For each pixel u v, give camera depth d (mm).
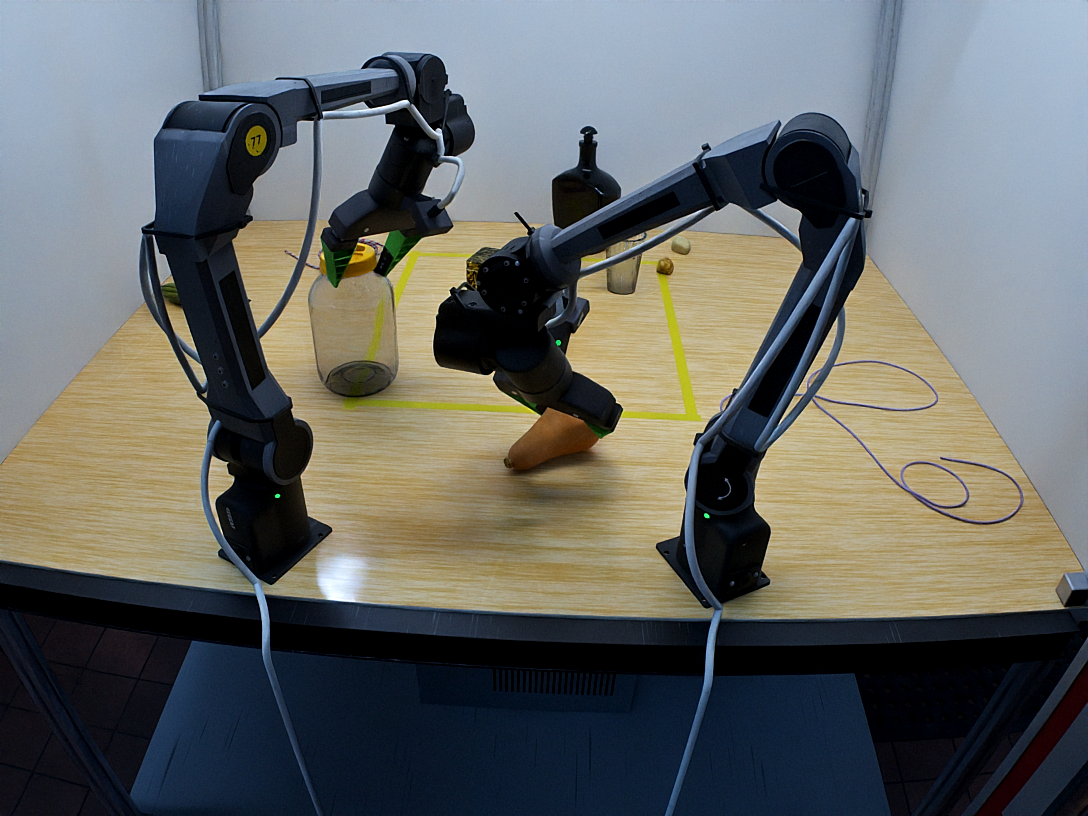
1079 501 782
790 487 888
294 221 1575
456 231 1524
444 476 896
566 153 1486
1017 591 739
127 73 1107
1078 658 396
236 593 739
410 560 783
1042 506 855
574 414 817
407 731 1326
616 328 1199
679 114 1431
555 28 1354
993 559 782
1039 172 862
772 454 941
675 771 1264
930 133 1186
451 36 1369
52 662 1646
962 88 1055
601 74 1397
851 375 1103
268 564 754
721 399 1041
